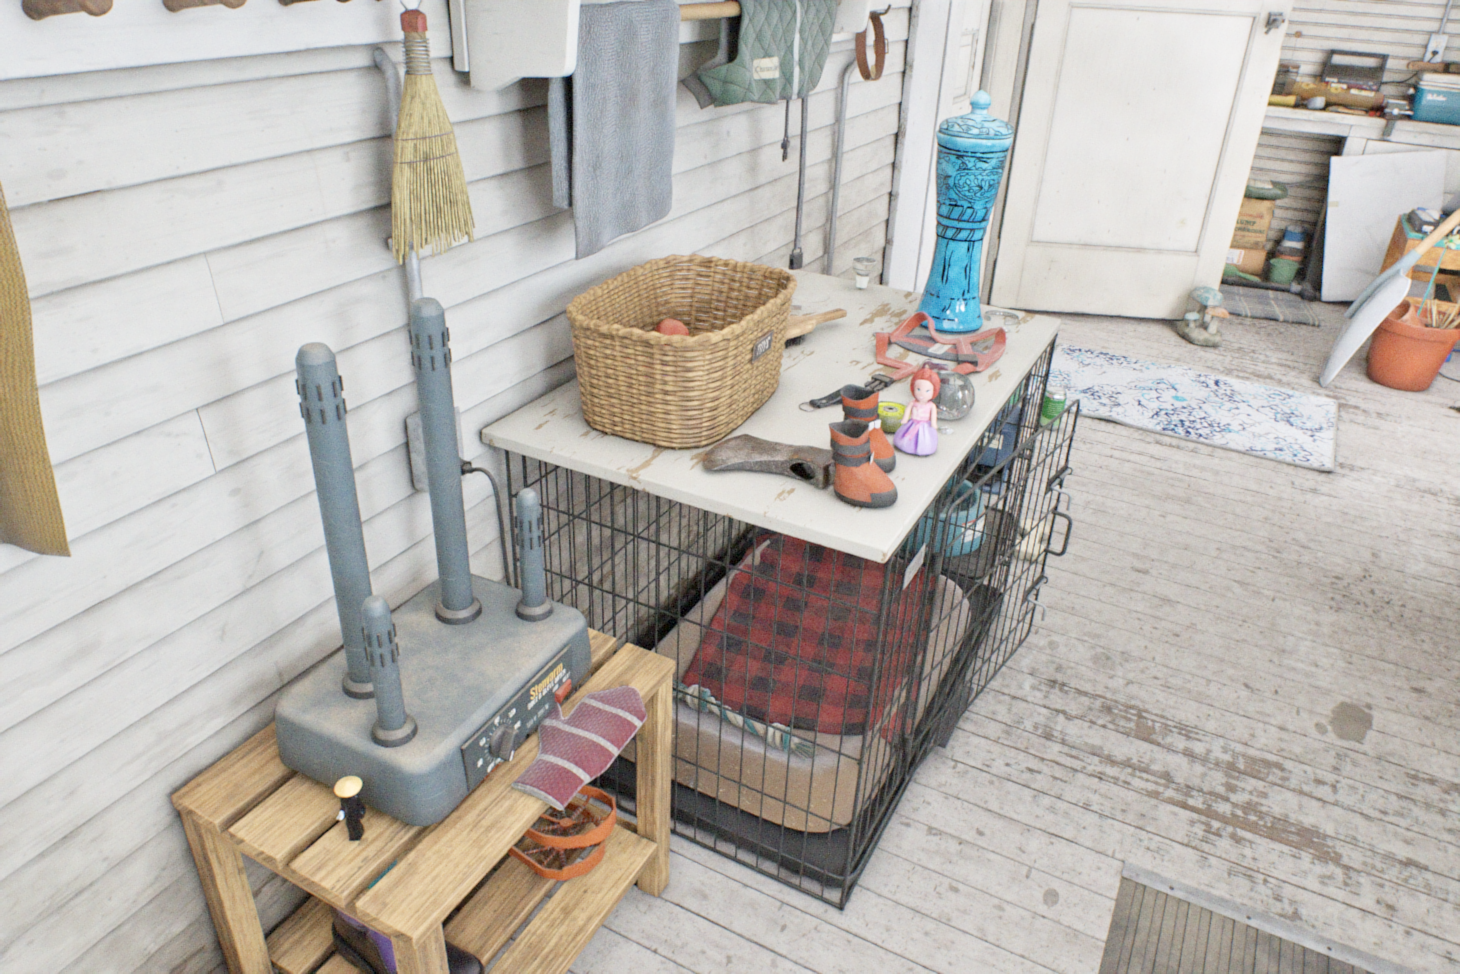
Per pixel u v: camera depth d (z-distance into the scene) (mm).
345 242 1135
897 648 1955
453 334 1331
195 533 1053
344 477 997
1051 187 3706
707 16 1462
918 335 1805
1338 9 4259
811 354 1715
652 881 1491
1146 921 1490
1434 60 4140
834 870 1545
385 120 1137
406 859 1034
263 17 946
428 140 1085
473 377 1390
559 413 1473
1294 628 2162
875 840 1579
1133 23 3427
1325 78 4253
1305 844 1633
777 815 1612
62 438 902
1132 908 1512
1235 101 3501
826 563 2204
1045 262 3824
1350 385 3417
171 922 1153
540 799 1112
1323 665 2052
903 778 1719
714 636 1964
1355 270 4140
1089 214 3737
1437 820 1686
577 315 1336
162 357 974
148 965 1144
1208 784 1747
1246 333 3849
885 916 1490
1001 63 3565
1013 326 1878
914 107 2641
